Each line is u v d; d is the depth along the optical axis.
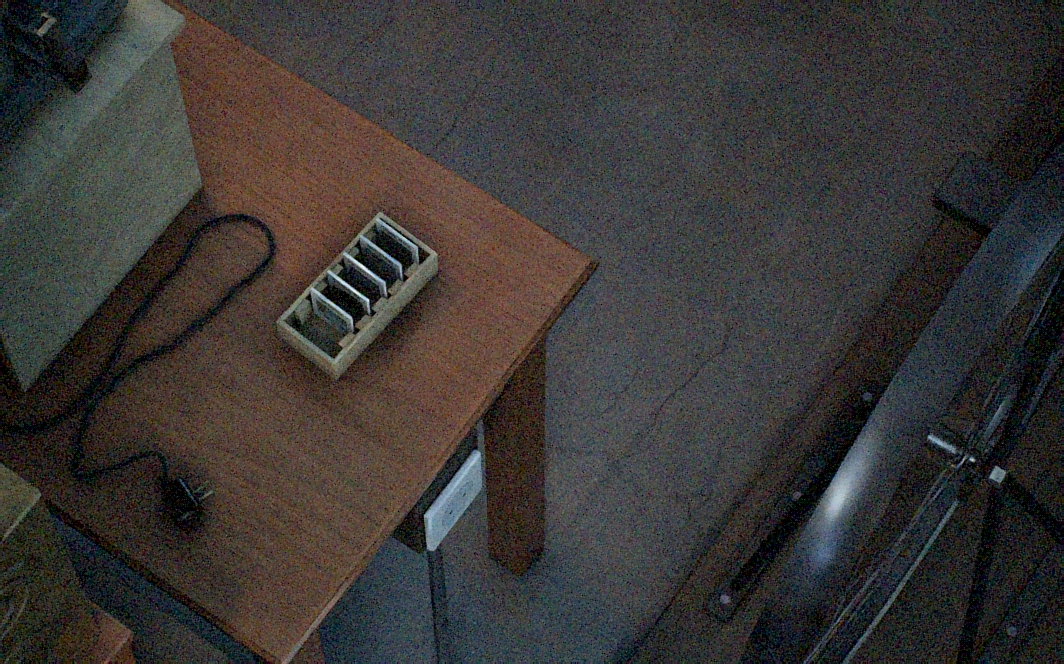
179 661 2.176
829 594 2.299
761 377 3.263
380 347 2.480
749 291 3.315
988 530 2.637
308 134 2.582
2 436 2.440
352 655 3.104
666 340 3.285
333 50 3.471
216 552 2.390
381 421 2.447
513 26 3.488
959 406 3.026
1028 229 2.309
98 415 2.449
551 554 3.160
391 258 2.460
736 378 3.262
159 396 2.458
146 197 2.457
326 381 2.465
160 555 2.388
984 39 3.479
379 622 3.122
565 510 3.185
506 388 2.688
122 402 2.455
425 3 3.503
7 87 2.201
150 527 2.400
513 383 2.665
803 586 2.314
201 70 2.614
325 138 2.580
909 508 2.970
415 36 3.481
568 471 3.208
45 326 2.418
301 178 2.560
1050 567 2.933
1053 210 2.322
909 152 3.404
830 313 3.302
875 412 2.263
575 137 3.413
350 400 2.456
